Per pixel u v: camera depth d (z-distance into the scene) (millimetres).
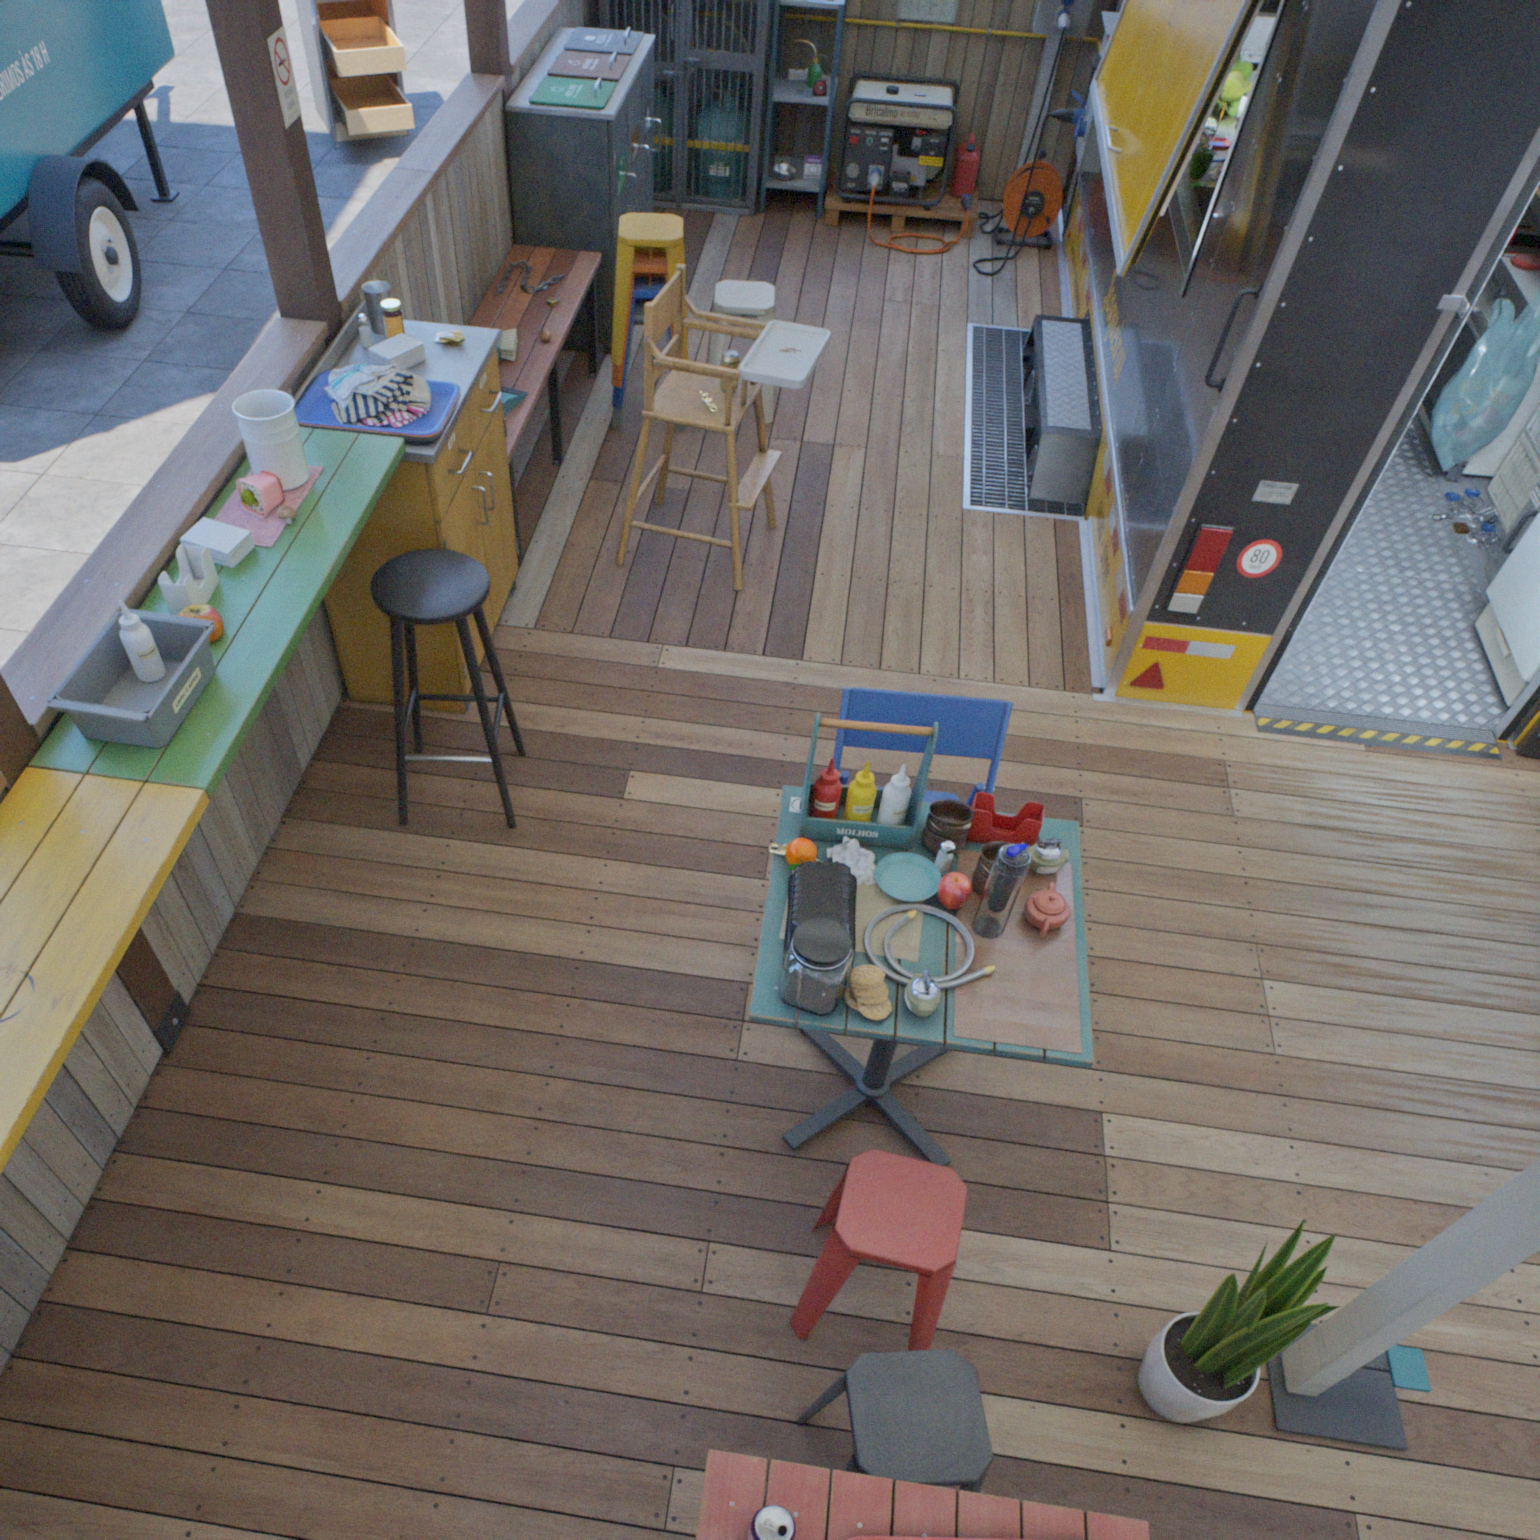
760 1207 2897
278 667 2592
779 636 4237
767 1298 2759
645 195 5580
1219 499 3475
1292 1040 3235
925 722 2849
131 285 5454
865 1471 2096
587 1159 2965
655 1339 2694
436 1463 2521
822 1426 2593
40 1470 2494
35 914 2145
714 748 3878
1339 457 3326
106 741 2422
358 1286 2752
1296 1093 3132
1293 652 4257
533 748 3857
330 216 6273
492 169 4738
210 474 2925
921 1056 3126
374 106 6794
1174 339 3834
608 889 3501
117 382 5187
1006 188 6176
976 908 2490
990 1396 2635
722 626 4264
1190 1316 2558
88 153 6688
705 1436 2568
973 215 6235
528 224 5052
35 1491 2470
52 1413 2564
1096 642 4256
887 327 5676
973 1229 2877
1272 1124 3074
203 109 7132
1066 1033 2303
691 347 5507
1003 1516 1774
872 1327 2723
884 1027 2304
